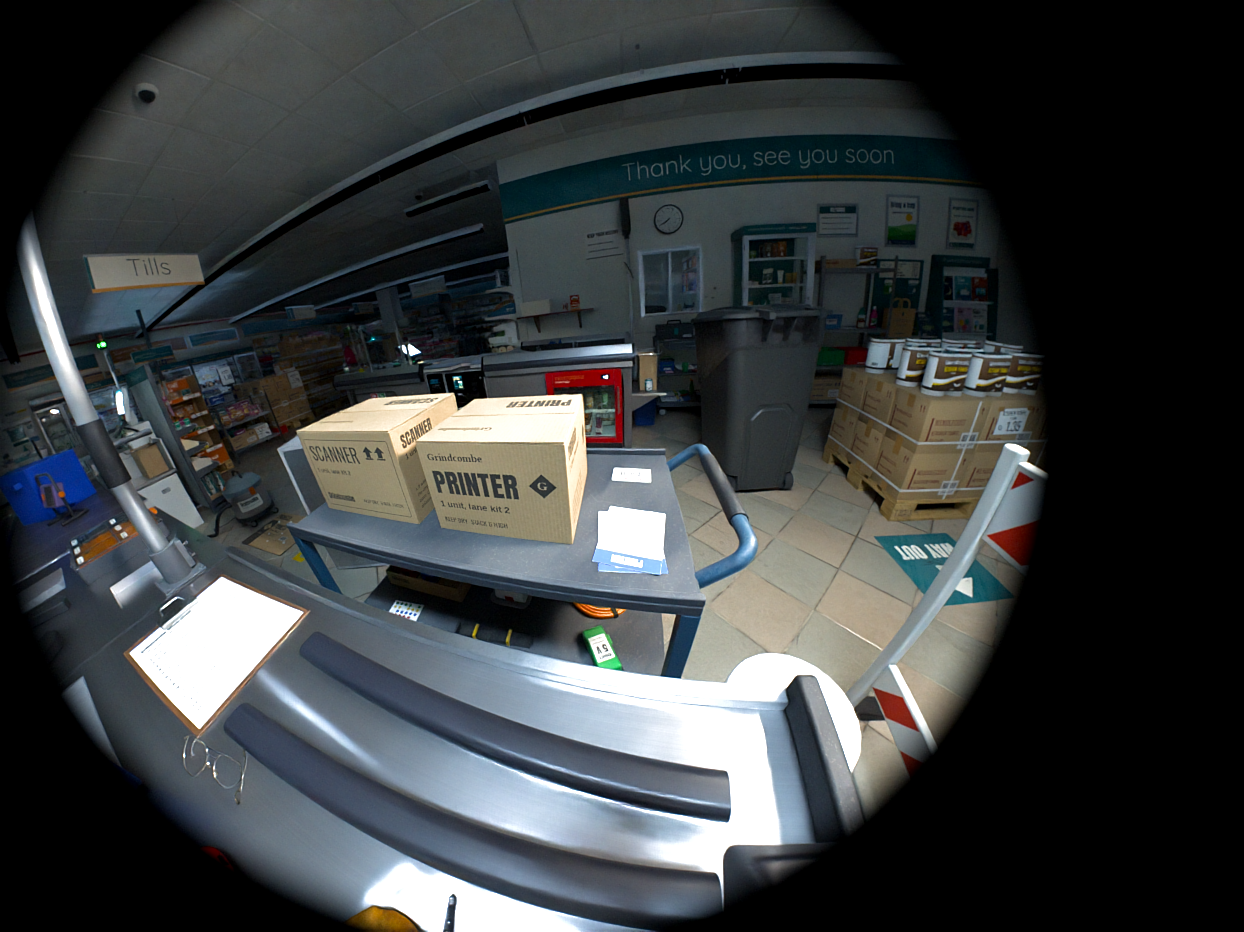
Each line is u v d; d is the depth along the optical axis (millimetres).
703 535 1516
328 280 6048
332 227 4010
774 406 1534
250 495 2097
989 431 890
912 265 2066
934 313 2045
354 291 9731
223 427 3494
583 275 3285
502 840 159
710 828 158
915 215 1893
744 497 1732
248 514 2095
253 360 8704
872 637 783
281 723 271
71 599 419
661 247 2918
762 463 1651
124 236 2177
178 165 1652
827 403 2587
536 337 3741
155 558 463
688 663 931
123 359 5582
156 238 2518
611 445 2558
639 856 152
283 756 211
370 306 9656
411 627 384
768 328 1338
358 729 272
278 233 3003
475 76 1713
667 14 1199
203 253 3398
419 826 167
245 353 8306
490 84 1815
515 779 223
